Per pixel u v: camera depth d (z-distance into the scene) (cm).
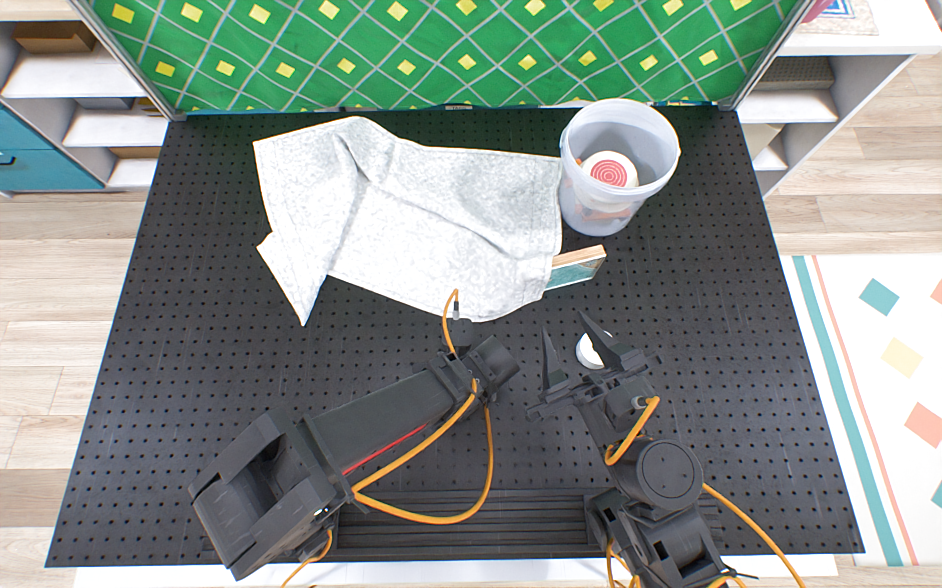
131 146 191.1
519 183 98.4
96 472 78.2
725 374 83.5
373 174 98.0
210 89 101.2
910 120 214.5
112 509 76.1
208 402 82.4
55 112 168.8
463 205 95.5
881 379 170.2
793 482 76.8
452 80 101.1
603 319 87.5
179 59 94.3
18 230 196.7
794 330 86.7
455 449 80.3
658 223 95.0
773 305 88.6
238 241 94.2
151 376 84.2
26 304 184.2
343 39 90.3
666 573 45.4
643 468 43.1
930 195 199.6
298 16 85.7
